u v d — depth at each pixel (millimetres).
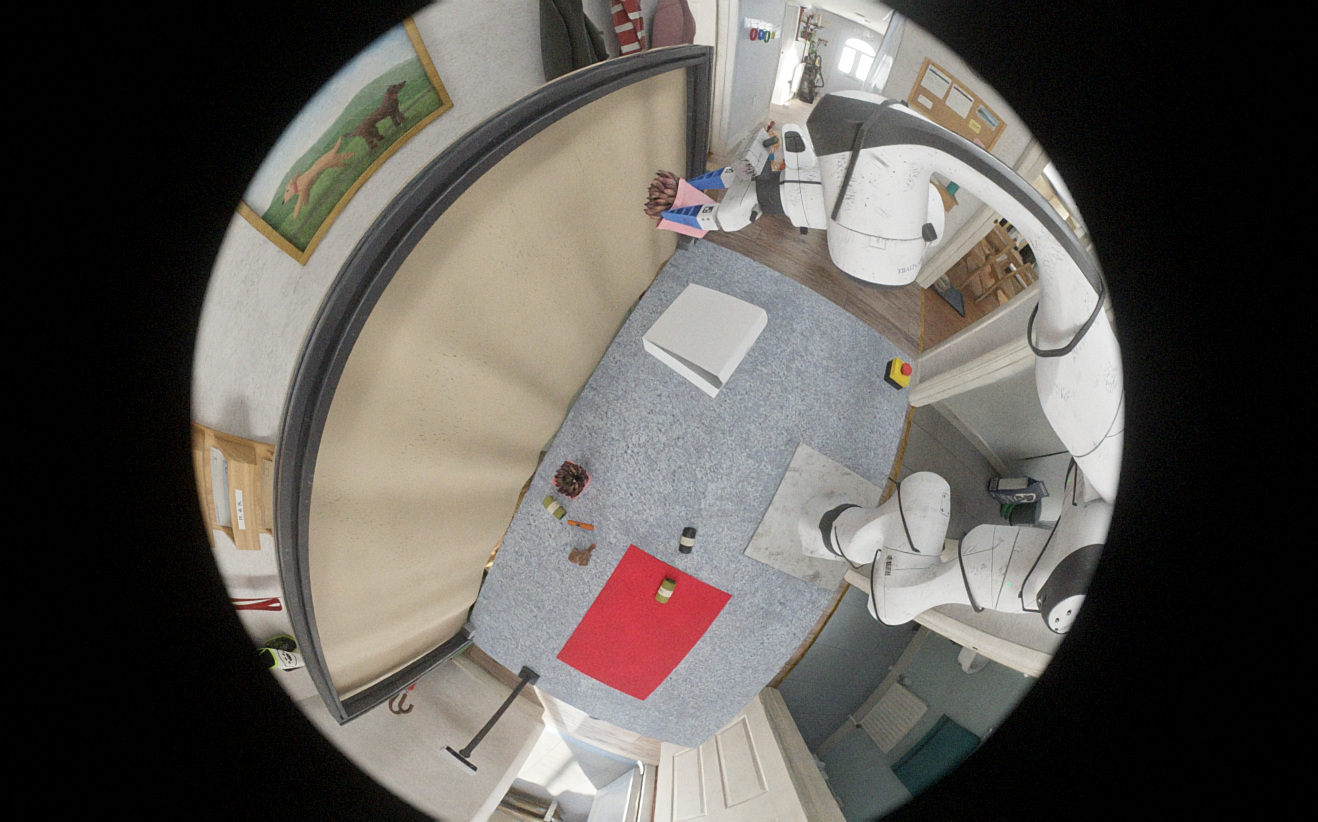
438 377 293
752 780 404
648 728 512
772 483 661
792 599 594
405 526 307
